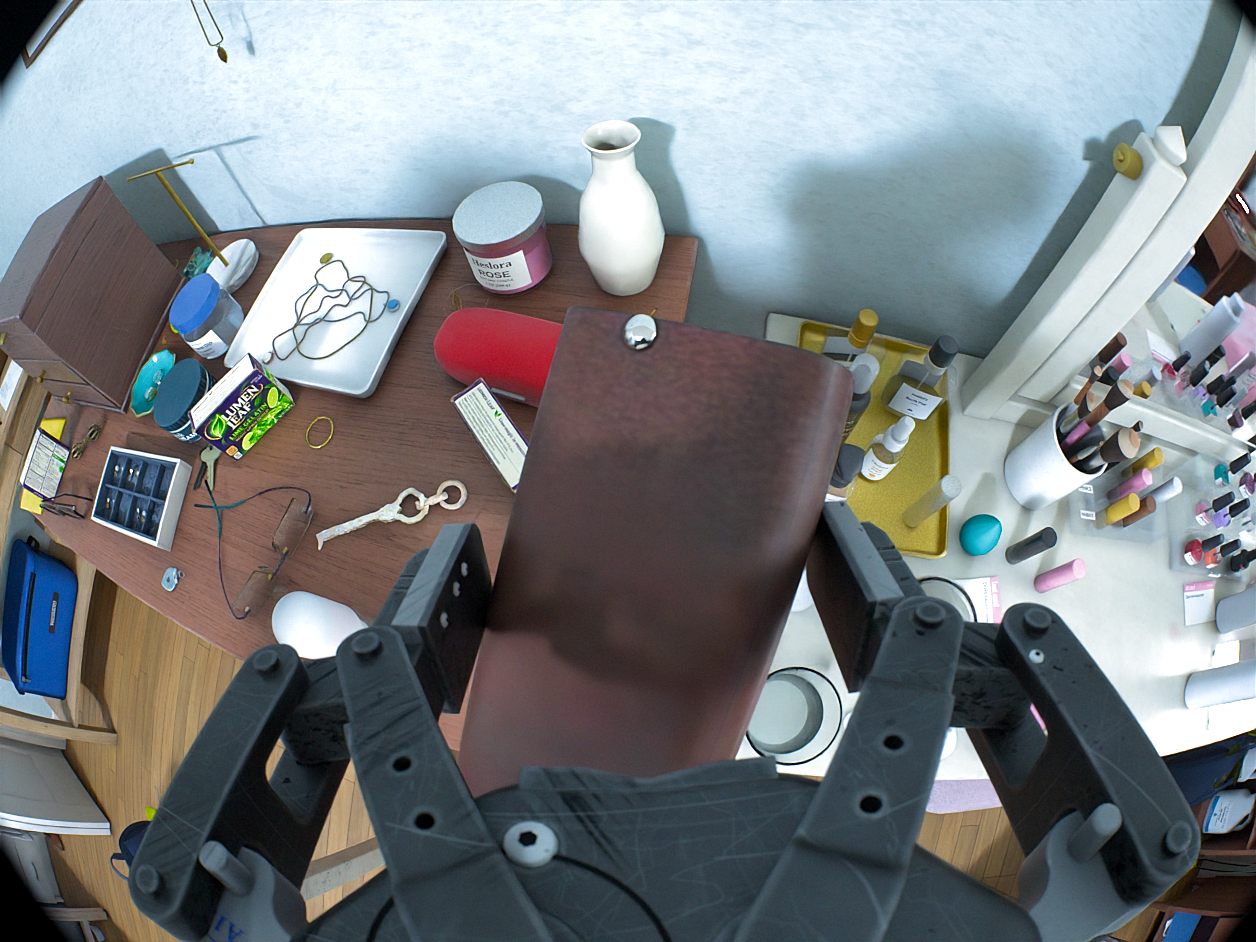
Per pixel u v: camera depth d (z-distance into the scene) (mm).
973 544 481
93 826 827
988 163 364
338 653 80
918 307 561
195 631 398
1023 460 491
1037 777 60
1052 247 417
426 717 63
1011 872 934
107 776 1012
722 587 100
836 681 470
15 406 699
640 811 56
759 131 408
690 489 103
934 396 496
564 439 113
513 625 115
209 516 439
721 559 100
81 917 519
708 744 101
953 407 563
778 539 99
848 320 614
